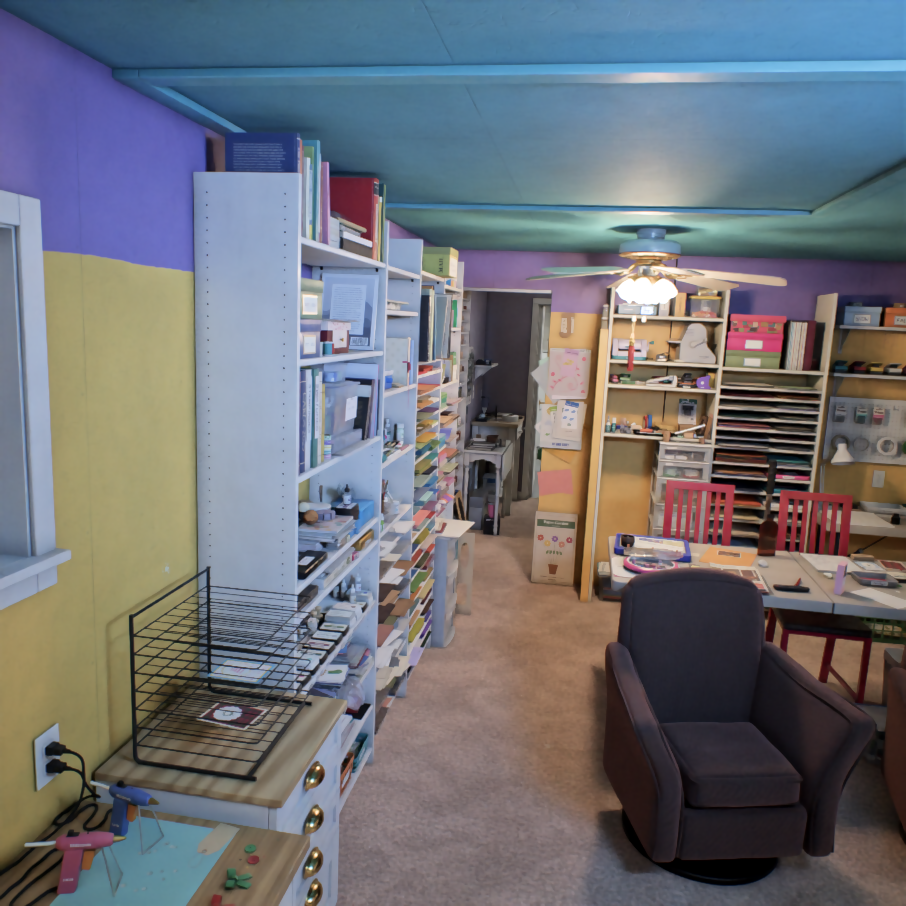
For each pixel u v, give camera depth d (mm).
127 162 1723
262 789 1709
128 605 1853
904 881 2631
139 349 1821
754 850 2513
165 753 1831
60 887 1427
